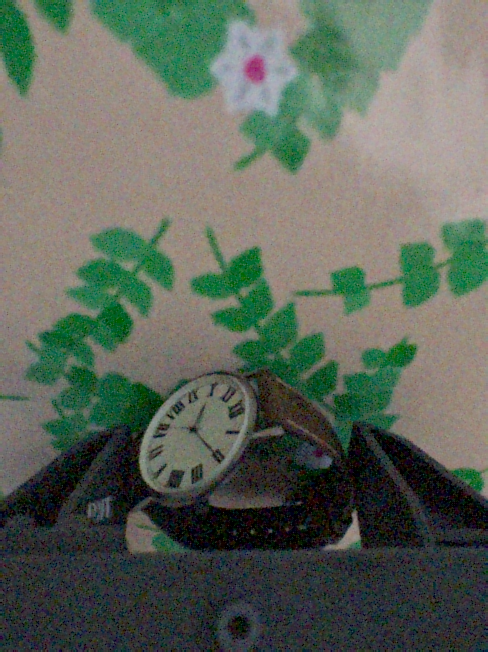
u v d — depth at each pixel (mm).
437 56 79
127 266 99
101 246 96
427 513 106
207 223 94
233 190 91
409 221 95
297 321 109
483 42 78
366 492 106
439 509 102
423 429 131
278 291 104
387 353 115
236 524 138
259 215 94
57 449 131
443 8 75
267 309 106
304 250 98
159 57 78
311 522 135
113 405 122
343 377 119
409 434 132
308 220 95
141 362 114
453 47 78
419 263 101
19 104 81
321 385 120
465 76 81
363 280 103
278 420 92
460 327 111
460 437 133
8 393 118
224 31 76
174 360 114
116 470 106
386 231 97
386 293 105
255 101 82
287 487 144
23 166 87
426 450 136
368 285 104
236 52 77
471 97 83
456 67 80
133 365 115
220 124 84
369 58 79
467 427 131
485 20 76
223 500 146
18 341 109
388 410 126
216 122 84
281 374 118
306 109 83
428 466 100
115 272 100
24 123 83
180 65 78
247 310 106
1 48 76
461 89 82
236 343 112
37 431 126
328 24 76
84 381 117
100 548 54
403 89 81
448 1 74
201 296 104
